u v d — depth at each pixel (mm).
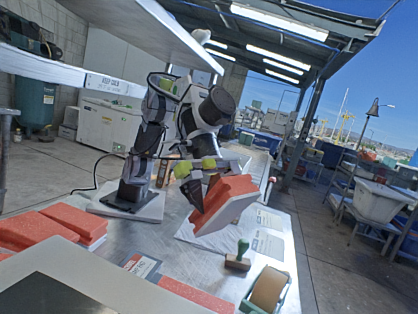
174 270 523
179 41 560
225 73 10542
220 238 697
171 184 1034
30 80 3464
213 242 667
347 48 2669
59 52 3717
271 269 463
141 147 680
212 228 438
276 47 4331
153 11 411
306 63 4165
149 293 244
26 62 474
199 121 416
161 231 660
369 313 1846
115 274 256
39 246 265
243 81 10371
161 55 832
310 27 2674
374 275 2400
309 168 8755
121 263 475
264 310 414
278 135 7540
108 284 240
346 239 3129
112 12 451
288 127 2189
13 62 457
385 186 3240
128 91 807
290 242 796
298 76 8447
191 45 600
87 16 532
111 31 628
